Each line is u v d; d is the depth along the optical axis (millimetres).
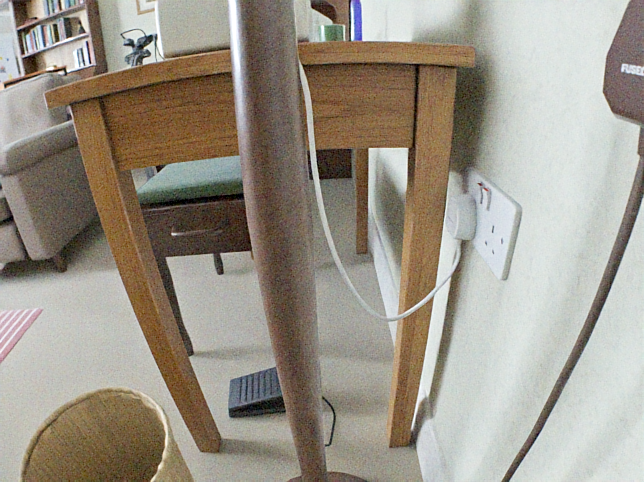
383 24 920
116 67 2754
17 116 1433
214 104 385
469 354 500
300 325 278
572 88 223
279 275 249
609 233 211
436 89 376
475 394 478
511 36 292
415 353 610
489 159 392
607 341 218
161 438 607
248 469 741
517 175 332
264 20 161
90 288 1354
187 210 756
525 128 303
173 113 386
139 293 519
